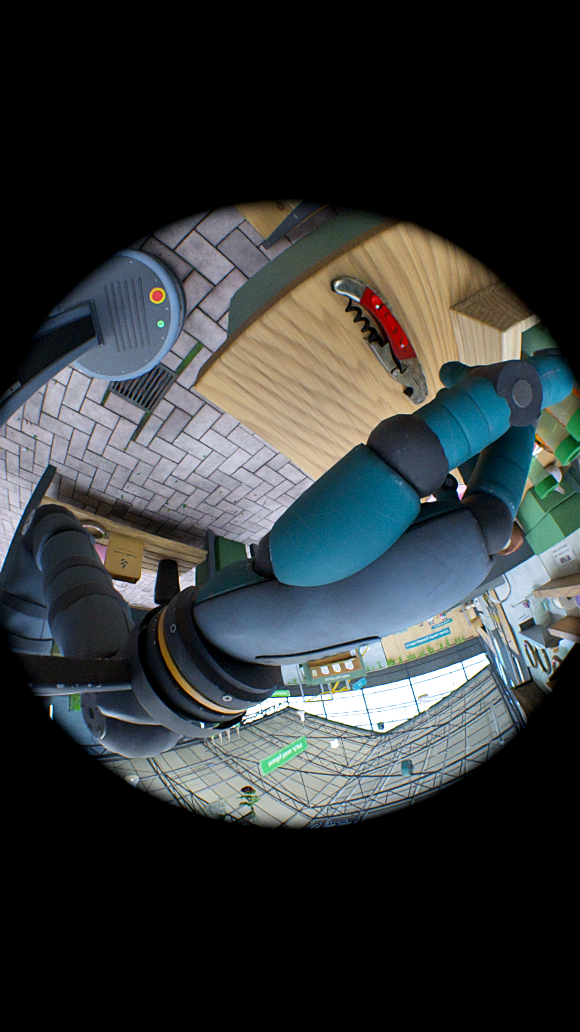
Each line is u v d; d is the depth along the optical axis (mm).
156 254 408
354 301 94
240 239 442
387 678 10303
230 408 143
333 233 157
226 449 1235
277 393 141
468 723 4493
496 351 86
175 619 70
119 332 464
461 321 96
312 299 94
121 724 61
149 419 952
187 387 885
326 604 51
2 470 773
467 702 5804
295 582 55
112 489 1228
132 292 384
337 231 152
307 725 9800
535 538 454
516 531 504
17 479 873
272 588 58
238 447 1244
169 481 1317
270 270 275
